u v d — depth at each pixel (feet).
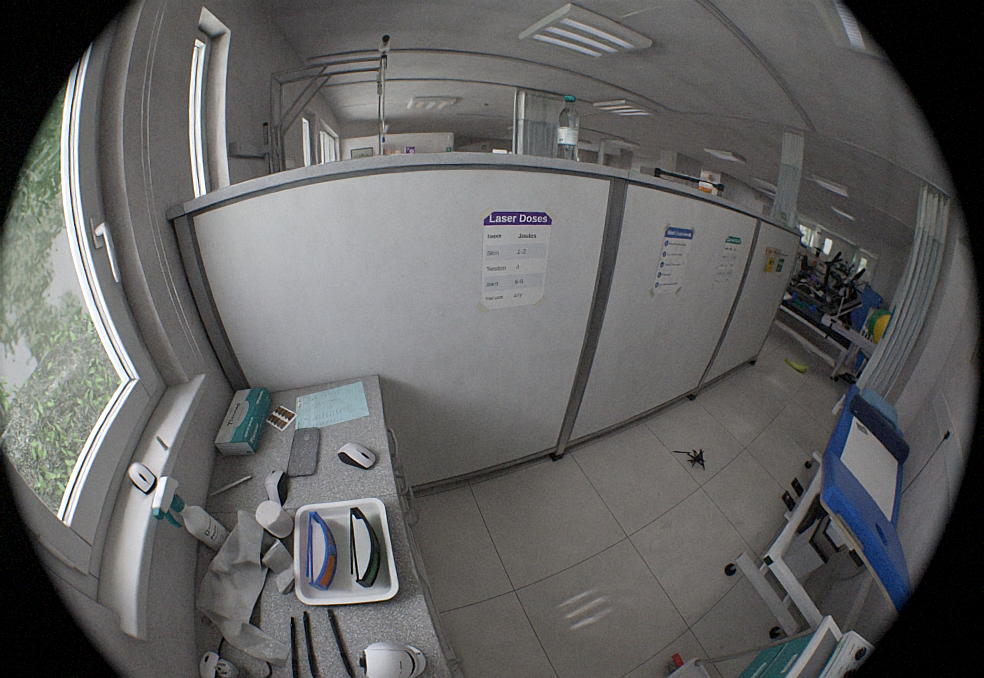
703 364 5.681
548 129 10.239
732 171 18.060
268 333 2.335
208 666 0.423
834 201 8.959
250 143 2.862
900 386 2.361
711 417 5.930
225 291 1.978
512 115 15.265
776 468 4.355
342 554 1.417
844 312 7.223
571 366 3.953
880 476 1.470
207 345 2.091
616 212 2.903
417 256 2.508
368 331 2.712
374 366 2.931
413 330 2.877
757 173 14.075
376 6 2.792
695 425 5.768
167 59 0.619
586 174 2.568
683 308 4.267
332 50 4.280
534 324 3.350
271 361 2.478
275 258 2.046
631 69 5.359
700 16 1.911
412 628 1.097
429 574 3.435
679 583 2.985
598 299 3.471
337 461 2.023
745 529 3.438
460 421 3.779
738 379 7.102
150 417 1.313
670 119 9.477
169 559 0.816
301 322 2.417
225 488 1.588
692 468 4.813
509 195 2.477
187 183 1.599
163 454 1.109
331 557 1.326
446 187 2.267
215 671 0.426
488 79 8.158
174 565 0.831
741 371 7.428
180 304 1.526
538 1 2.871
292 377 2.650
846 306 7.257
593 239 3.011
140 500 0.791
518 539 3.961
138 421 1.154
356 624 1.063
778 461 4.494
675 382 5.498
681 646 2.093
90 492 0.466
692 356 5.239
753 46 1.895
